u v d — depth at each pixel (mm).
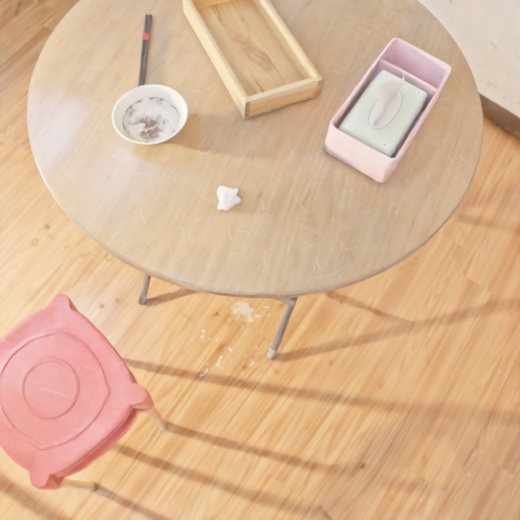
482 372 1602
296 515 1412
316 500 1432
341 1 1146
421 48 1105
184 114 938
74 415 1034
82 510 1377
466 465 1488
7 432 1009
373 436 1510
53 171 930
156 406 1507
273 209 926
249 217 917
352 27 1114
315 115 1011
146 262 874
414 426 1527
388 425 1525
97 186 923
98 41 1057
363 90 1011
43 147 949
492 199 1851
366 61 1076
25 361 1068
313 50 1078
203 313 1624
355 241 912
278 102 989
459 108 1045
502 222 1817
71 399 1045
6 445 996
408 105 953
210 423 1499
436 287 1704
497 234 1796
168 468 1441
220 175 946
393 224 930
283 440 1492
